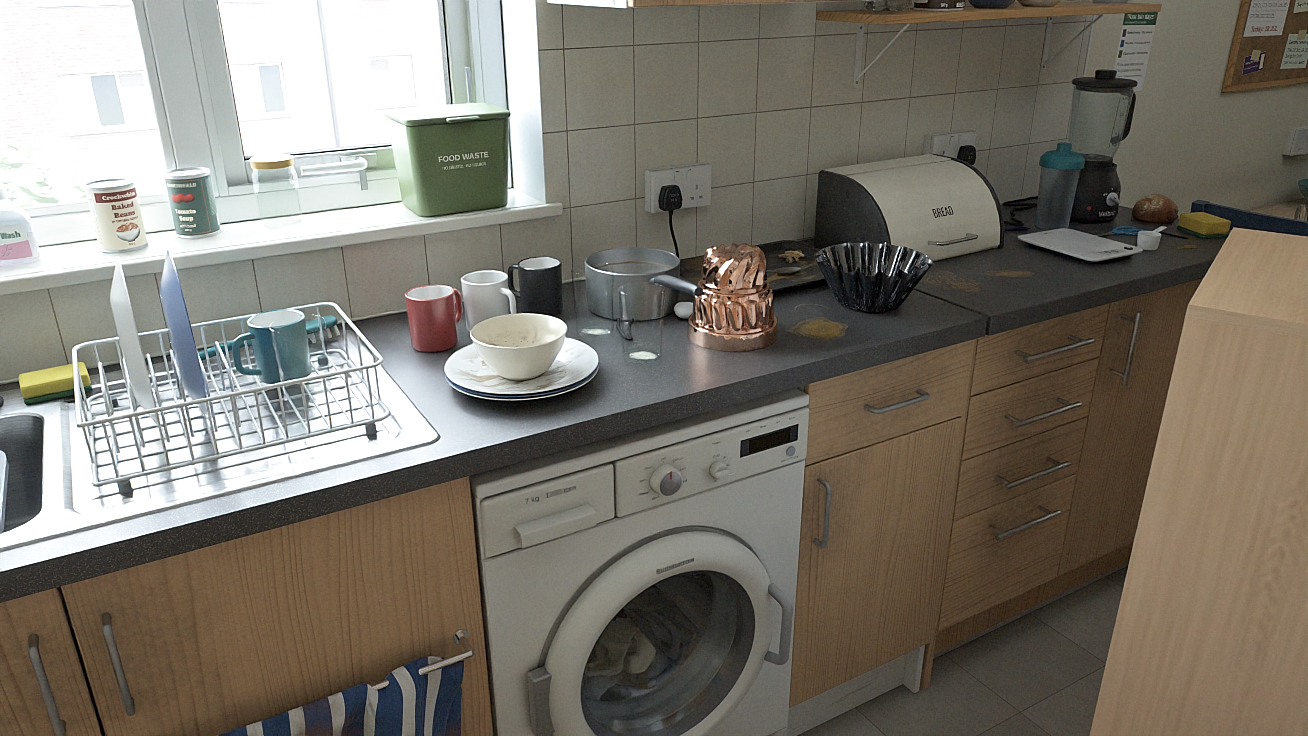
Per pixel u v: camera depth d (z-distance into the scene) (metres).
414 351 1.608
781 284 1.918
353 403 1.427
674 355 1.583
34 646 1.069
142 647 1.159
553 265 1.784
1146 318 2.089
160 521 1.119
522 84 1.849
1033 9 2.076
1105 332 2.026
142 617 1.146
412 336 1.602
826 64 2.107
